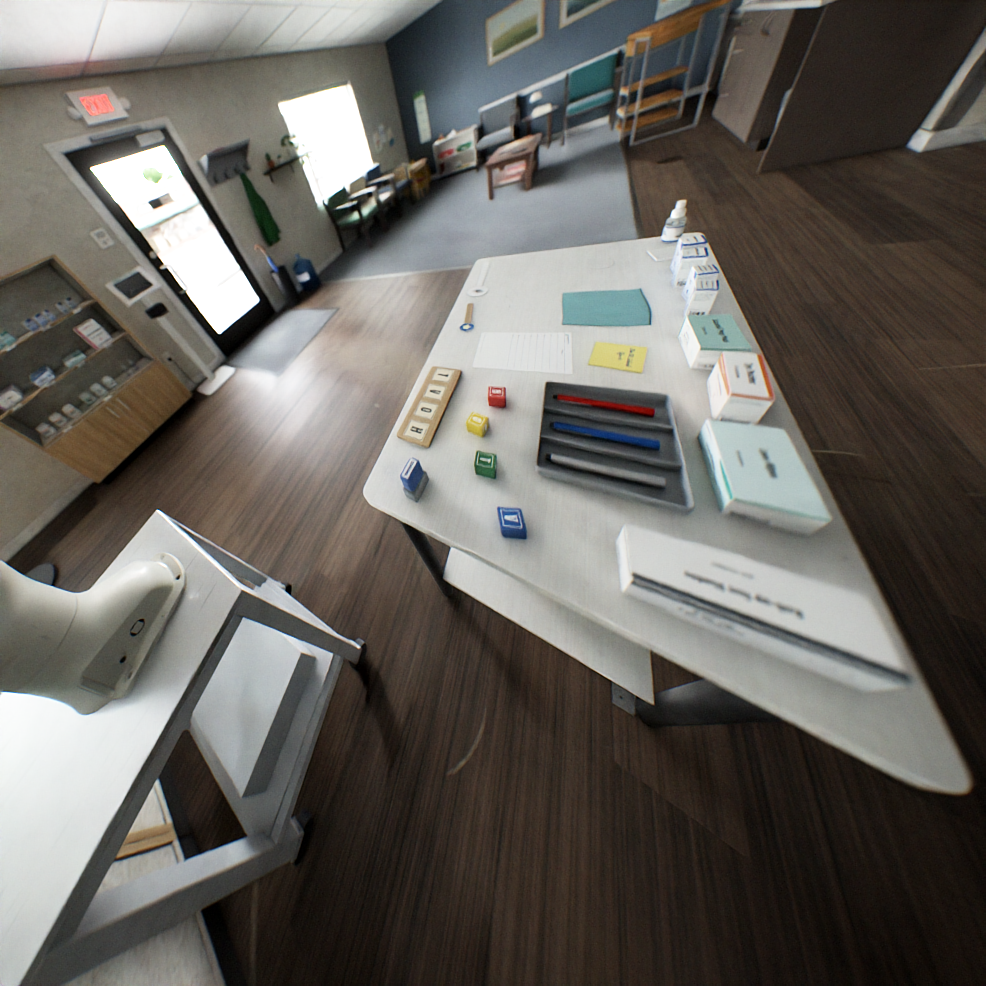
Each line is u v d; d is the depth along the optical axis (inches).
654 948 19.48
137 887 15.95
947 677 22.32
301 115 145.74
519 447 19.93
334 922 24.25
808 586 10.24
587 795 24.20
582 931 20.64
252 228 127.25
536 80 171.62
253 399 90.18
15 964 12.02
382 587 40.58
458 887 23.40
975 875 17.81
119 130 86.87
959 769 8.32
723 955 18.67
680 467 15.40
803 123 70.19
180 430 92.93
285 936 24.60
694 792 22.69
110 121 85.62
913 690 9.34
